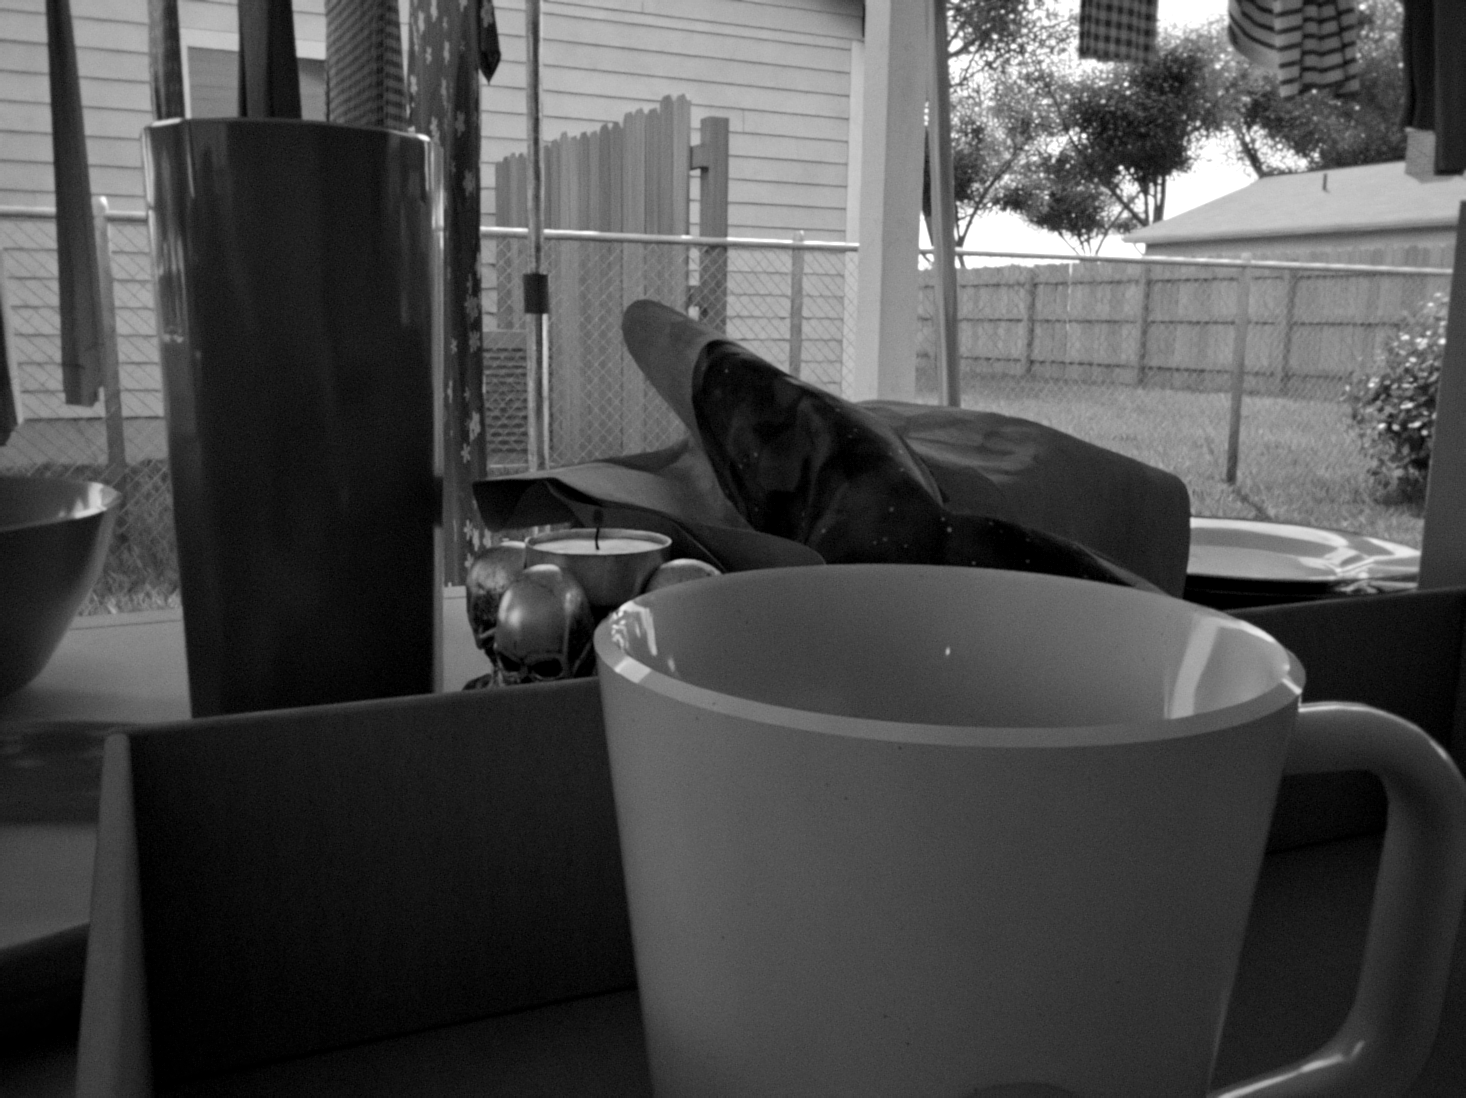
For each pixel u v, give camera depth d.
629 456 0.526
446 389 1.953
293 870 0.240
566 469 0.497
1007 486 0.494
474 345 1.783
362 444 0.392
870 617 0.211
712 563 0.343
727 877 0.141
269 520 0.386
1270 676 0.154
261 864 0.237
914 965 0.134
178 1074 0.237
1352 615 0.345
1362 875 0.336
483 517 0.501
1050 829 0.129
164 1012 0.235
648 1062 0.172
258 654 0.395
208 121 0.365
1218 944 0.145
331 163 0.371
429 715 0.246
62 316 1.595
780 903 0.138
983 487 0.490
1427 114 3.100
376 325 0.388
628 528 0.382
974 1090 0.138
